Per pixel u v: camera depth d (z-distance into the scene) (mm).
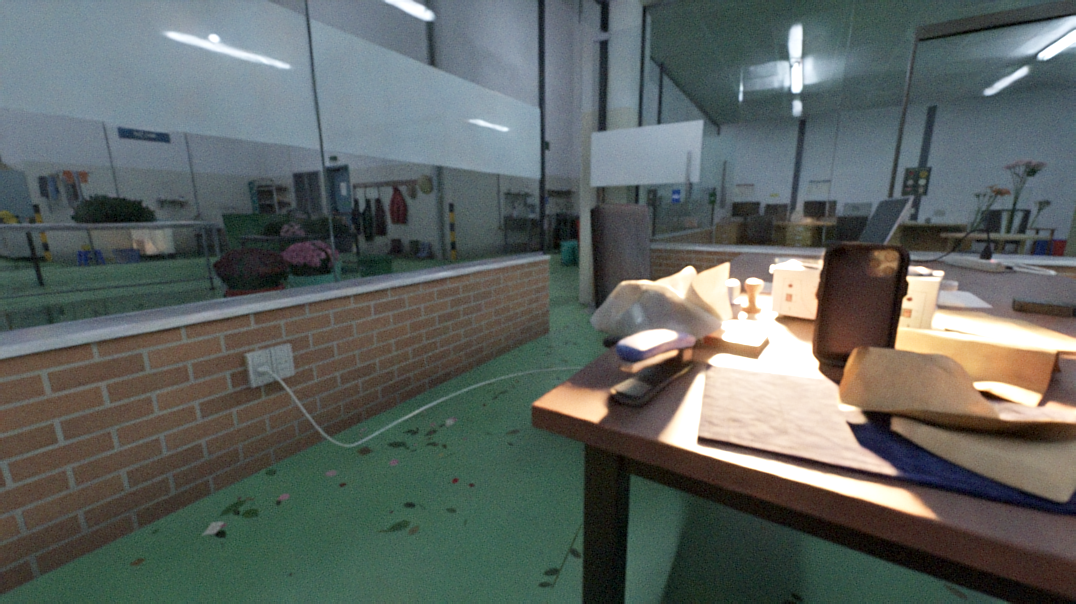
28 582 1045
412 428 1793
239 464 1434
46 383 1037
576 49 11579
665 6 3703
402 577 1058
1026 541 232
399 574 1067
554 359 2638
